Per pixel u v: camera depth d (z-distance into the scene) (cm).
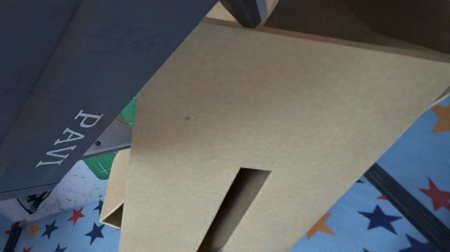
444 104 24.3
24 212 66.0
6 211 65.3
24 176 6.4
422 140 28.2
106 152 11.7
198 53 9.5
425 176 29.6
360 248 32.7
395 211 33.8
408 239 31.2
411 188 32.5
